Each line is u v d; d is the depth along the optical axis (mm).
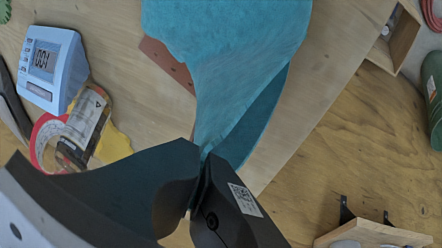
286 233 646
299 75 199
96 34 232
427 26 844
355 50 165
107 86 292
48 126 366
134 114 319
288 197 693
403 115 979
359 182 764
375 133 877
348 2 143
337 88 195
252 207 83
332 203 711
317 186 726
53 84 221
